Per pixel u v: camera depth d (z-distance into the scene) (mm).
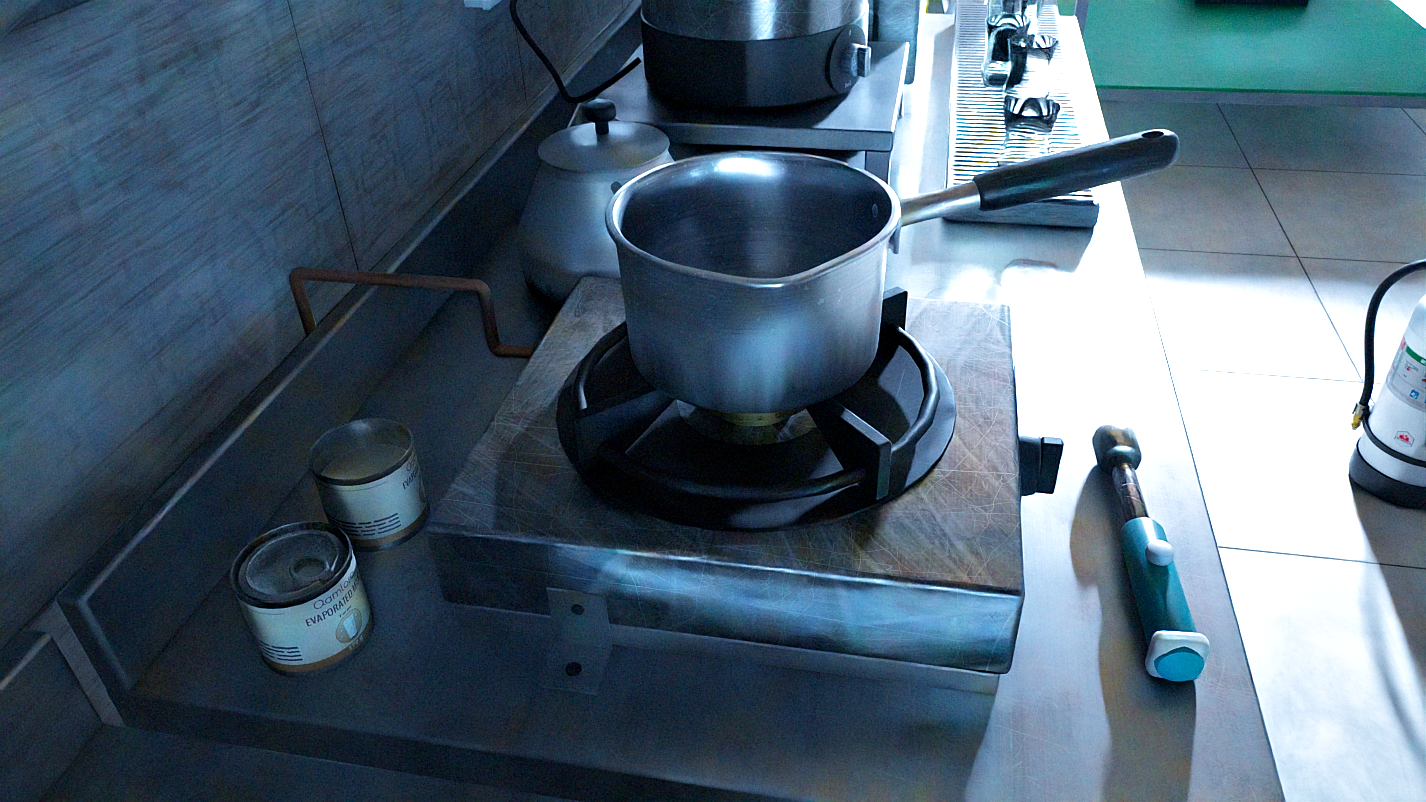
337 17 890
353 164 935
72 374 643
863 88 1145
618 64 1419
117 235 669
